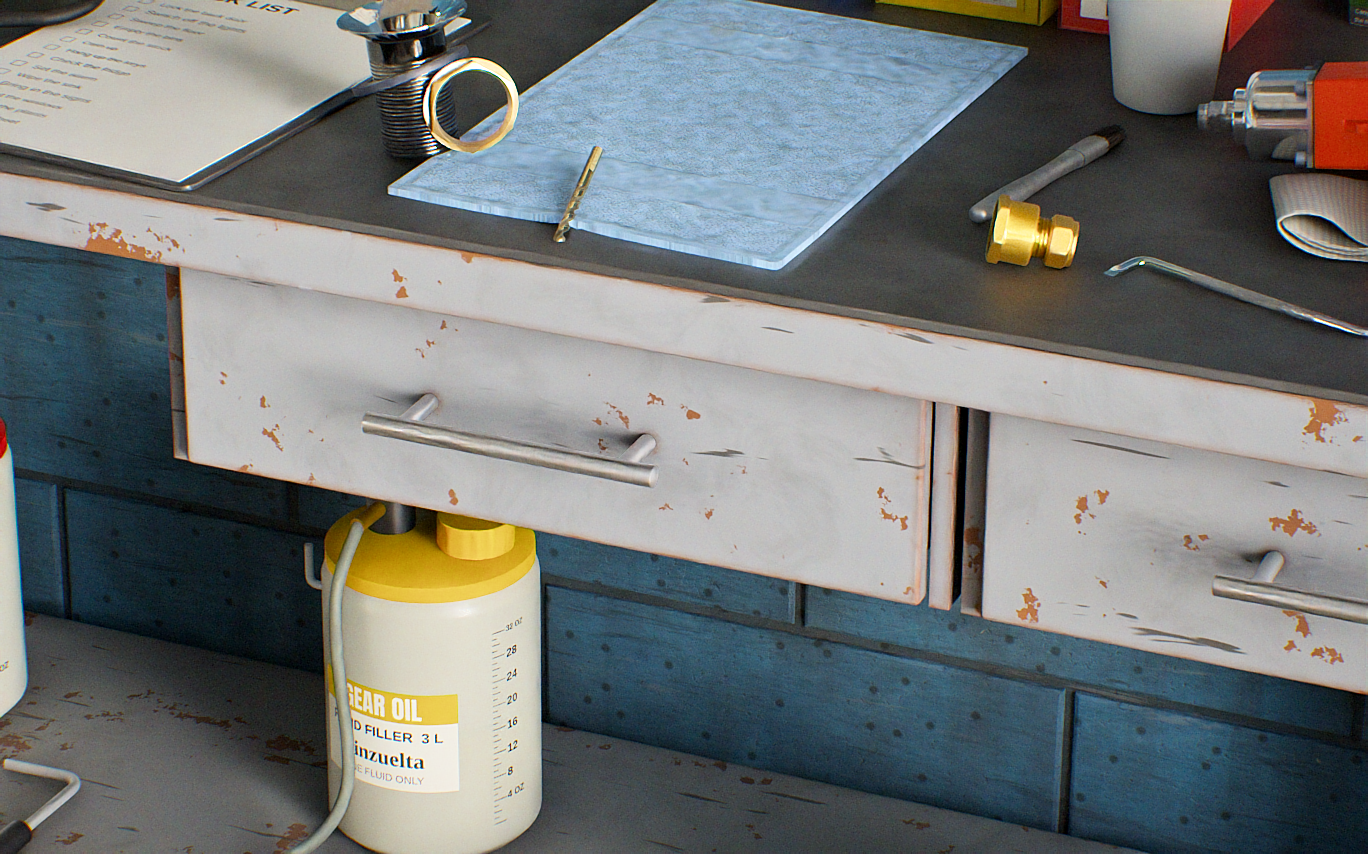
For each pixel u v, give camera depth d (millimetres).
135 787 2880
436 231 2103
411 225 2110
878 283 2045
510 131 2223
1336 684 2038
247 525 3042
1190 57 2248
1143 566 2055
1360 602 1970
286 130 2226
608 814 2851
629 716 2971
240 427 2245
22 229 2202
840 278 2050
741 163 2182
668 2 2421
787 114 2250
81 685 3016
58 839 2814
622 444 2150
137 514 3078
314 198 2143
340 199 2142
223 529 3051
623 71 2311
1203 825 2814
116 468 3069
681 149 2200
